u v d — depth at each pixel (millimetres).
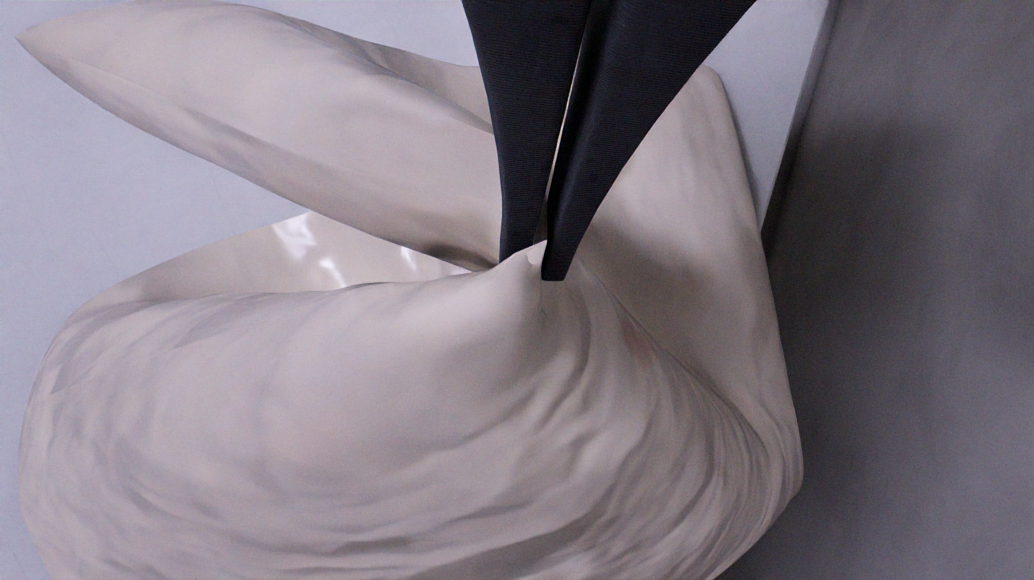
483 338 101
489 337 101
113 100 141
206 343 139
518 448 121
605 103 82
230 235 229
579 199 94
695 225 266
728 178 279
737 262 273
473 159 114
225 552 142
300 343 118
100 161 220
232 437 122
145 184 223
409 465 118
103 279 214
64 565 170
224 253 225
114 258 216
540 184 90
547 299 111
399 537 136
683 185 266
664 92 82
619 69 78
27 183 212
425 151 115
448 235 129
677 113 271
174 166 228
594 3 85
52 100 219
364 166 119
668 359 172
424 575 150
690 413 170
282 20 144
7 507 192
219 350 134
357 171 120
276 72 125
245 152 129
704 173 272
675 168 265
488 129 114
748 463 215
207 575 150
